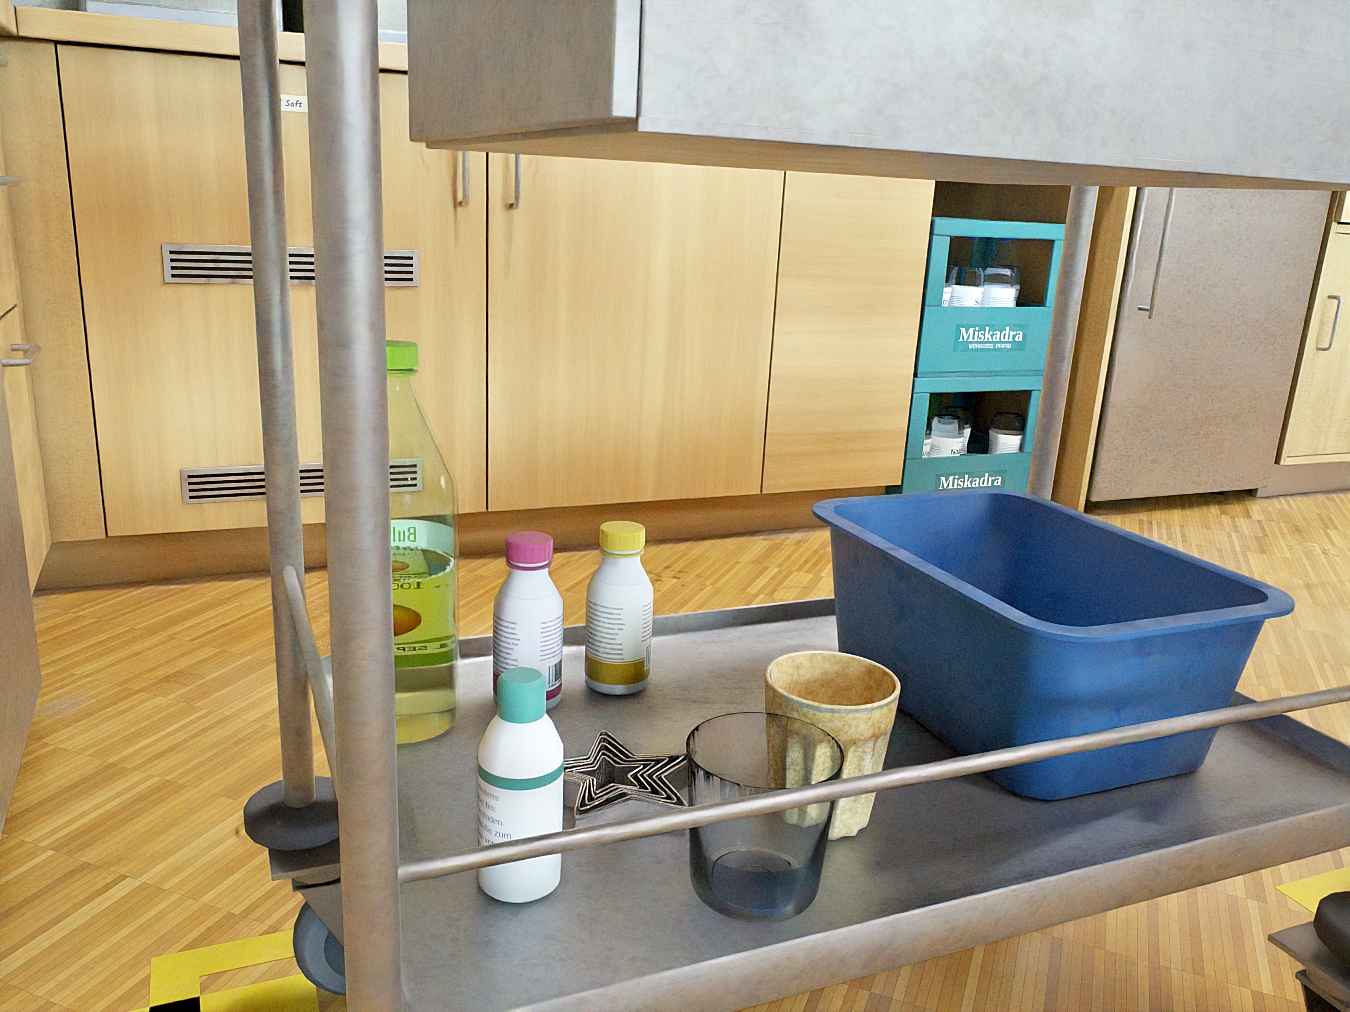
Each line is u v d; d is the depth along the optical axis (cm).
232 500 187.9
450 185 187.4
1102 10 50.2
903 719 88.1
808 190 213.7
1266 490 291.6
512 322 198.4
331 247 39.4
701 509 231.7
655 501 226.9
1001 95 49.4
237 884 111.8
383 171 182.6
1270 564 234.3
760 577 210.1
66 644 165.4
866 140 47.5
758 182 209.2
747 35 44.1
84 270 169.8
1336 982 81.3
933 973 104.1
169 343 177.4
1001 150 50.3
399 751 79.1
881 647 89.9
